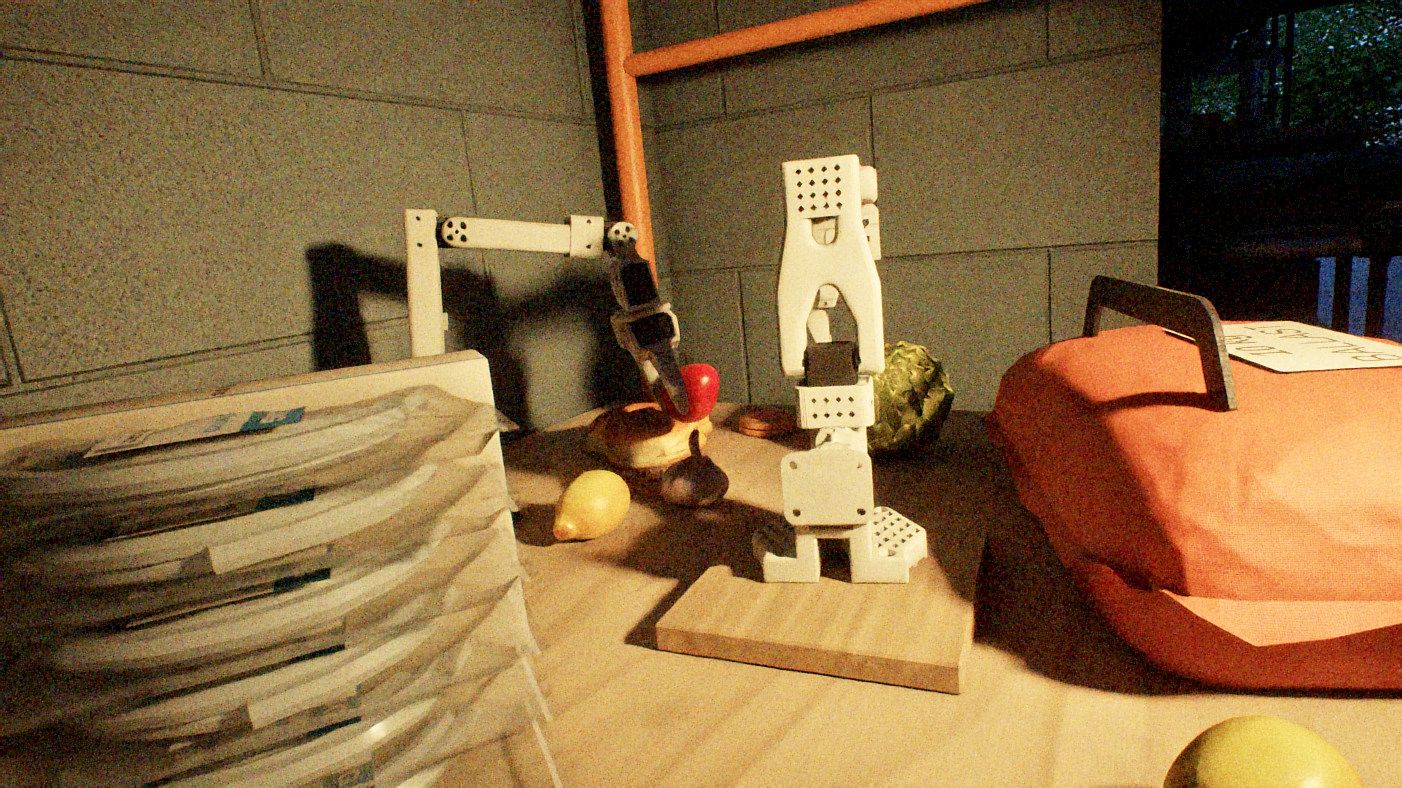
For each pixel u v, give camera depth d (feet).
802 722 1.185
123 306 1.933
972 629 1.350
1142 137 2.991
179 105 2.039
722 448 2.709
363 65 2.514
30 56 1.767
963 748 1.095
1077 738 1.094
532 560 1.894
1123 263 3.113
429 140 2.748
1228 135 8.829
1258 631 1.057
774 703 1.238
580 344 3.495
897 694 1.232
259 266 2.228
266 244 2.245
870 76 3.430
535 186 3.226
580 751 1.166
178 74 2.036
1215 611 1.080
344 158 2.459
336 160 2.435
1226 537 1.083
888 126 3.438
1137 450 1.256
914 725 1.154
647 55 3.284
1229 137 8.828
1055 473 1.497
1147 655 1.203
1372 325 7.438
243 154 2.185
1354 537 1.048
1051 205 3.193
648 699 1.281
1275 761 0.798
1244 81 8.821
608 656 1.424
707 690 1.290
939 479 2.195
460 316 2.882
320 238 2.391
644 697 1.287
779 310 1.679
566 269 3.404
